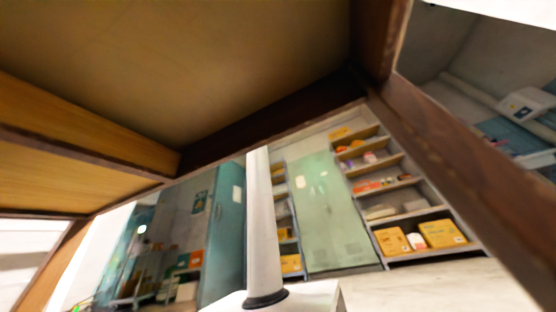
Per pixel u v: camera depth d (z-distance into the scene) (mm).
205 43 220
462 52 2286
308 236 1944
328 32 236
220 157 310
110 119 296
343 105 239
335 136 2632
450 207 1522
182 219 3293
